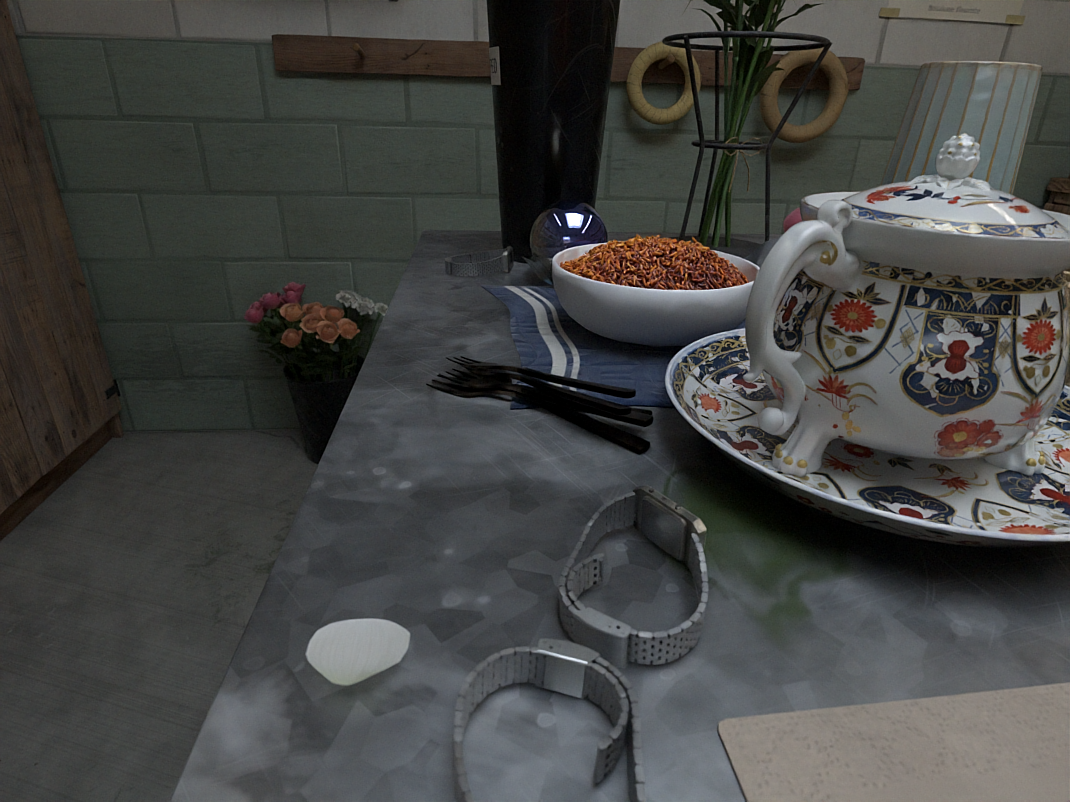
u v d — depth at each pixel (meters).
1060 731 0.190
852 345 0.272
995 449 0.272
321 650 0.210
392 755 0.179
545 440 0.349
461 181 1.912
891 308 0.262
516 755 0.180
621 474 0.320
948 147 0.275
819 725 0.190
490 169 1.904
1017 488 0.297
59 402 1.785
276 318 1.852
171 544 1.634
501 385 0.390
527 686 0.202
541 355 0.462
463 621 0.227
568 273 0.460
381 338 0.490
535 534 0.273
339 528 0.273
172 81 1.728
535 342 0.487
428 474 0.315
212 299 1.996
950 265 0.248
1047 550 0.273
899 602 0.241
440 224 1.962
